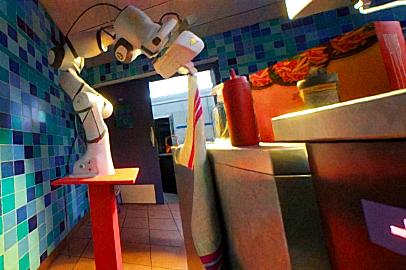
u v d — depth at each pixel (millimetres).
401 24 1868
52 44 1862
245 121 402
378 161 146
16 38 1288
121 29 544
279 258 251
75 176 746
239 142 410
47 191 1447
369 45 304
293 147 241
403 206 134
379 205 148
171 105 6470
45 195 1413
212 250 428
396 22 304
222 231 449
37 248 1242
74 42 761
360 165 158
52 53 812
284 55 2190
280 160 242
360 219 163
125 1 1779
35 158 1341
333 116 159
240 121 408
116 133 2827
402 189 134
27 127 1291
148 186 2609
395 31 302
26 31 1423
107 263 699
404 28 1849
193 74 530
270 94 459
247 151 298
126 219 2119
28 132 1296
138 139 2701
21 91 1273
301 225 231
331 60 349
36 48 1541
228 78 2381
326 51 355
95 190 735
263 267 292
